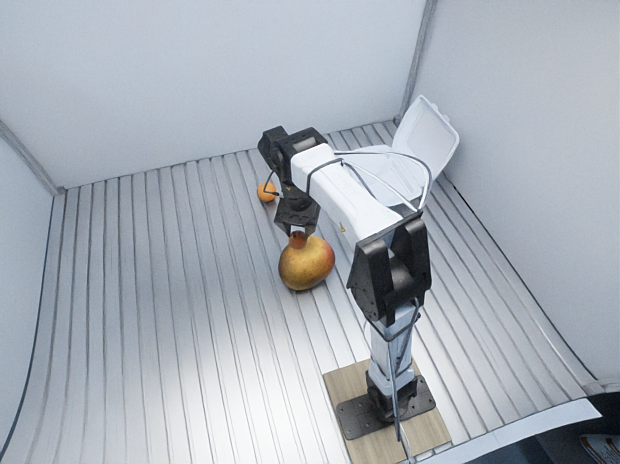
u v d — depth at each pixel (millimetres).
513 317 873
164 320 854
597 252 698
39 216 975
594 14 627
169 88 960
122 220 1029
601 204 668
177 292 897
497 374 783
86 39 801
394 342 516
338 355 808
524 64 752
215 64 948
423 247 445
